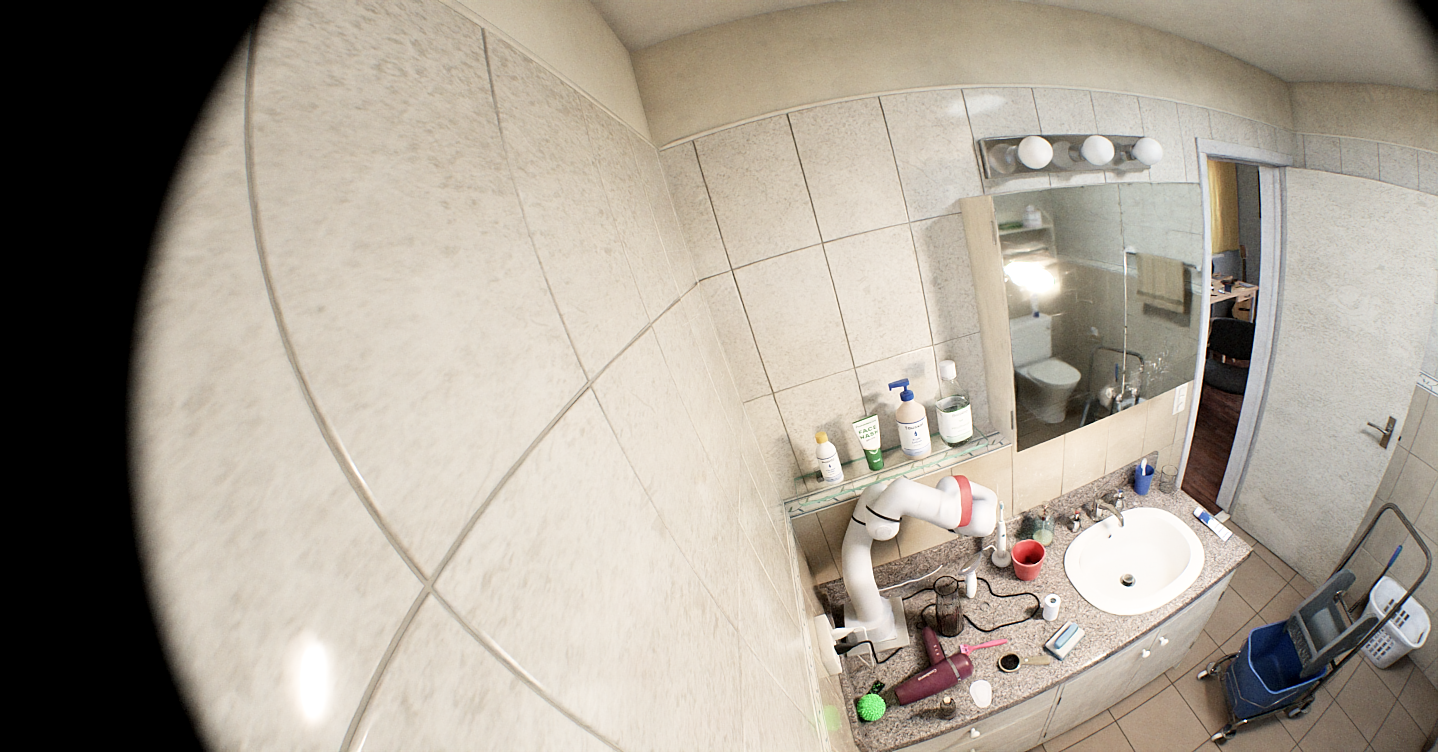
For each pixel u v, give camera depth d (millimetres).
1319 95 613
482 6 132
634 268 433
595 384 283
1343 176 651
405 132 94
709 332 806
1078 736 1280
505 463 162
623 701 182
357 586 64
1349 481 1002
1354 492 974
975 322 1007
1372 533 921
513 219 198
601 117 384
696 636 312
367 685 53
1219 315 3899
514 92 190
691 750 220
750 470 809
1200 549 1014
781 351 951
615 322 347
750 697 367
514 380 184
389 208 94
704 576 384
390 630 71
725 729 282
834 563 1271
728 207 788
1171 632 1044
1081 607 1039
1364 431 895
